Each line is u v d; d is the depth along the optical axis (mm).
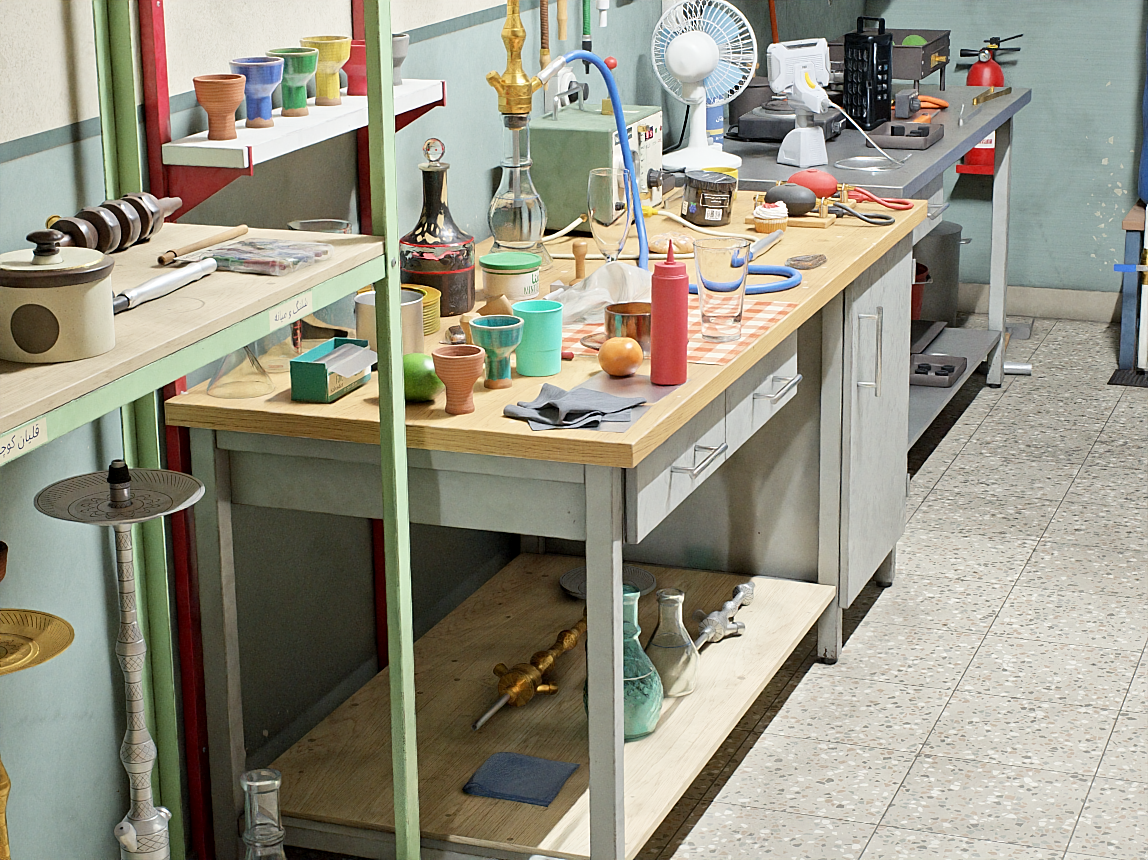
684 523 4595
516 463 3246
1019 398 6332
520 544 4694
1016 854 3752
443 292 3831
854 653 4586
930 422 5591
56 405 2350
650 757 3738
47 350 2453
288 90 3520
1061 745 4154
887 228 4490
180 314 2661
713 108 5316
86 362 2459
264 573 3759
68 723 3248
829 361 4369
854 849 3777
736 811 3917
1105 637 4648
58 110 3099
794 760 4109
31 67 3033
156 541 3318
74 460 3207
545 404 3250
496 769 3667
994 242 6323
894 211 4650
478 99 4413
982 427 6071
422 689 4021
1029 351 6813
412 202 4173
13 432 2281
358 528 4076
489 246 4383
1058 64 7003
